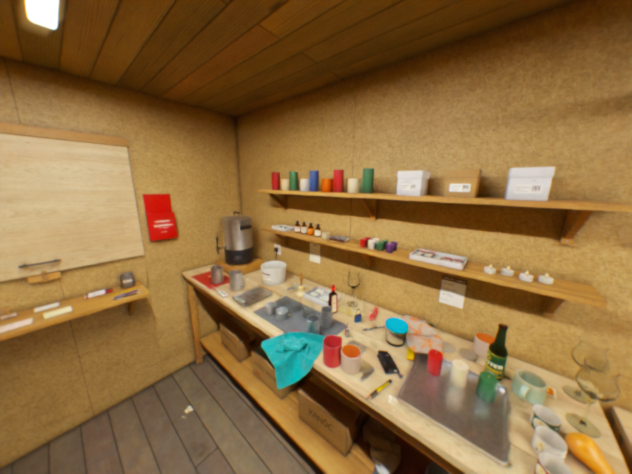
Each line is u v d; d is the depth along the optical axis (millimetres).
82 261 1394
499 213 939
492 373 863
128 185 1515
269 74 1245
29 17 761
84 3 766
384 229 1282
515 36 830
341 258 1514
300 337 1082
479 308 1039
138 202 1591
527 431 686
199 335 2007
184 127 1745
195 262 1955
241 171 2123
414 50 1008
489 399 766
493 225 958
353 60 1095
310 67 1165
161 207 1697
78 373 1475
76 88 1296
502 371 850
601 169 750
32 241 1233
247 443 1426
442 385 836
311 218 1635
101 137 1382
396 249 1191
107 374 1593
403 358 970
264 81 1331
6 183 1144
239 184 2172
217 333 2137
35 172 1210
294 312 1301
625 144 711
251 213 2124
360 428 1311
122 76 1294
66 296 1383
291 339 1052
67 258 1343
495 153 918
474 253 1019
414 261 1029
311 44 974
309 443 1238
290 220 1785
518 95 849
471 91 937
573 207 669
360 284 1447
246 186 2108
